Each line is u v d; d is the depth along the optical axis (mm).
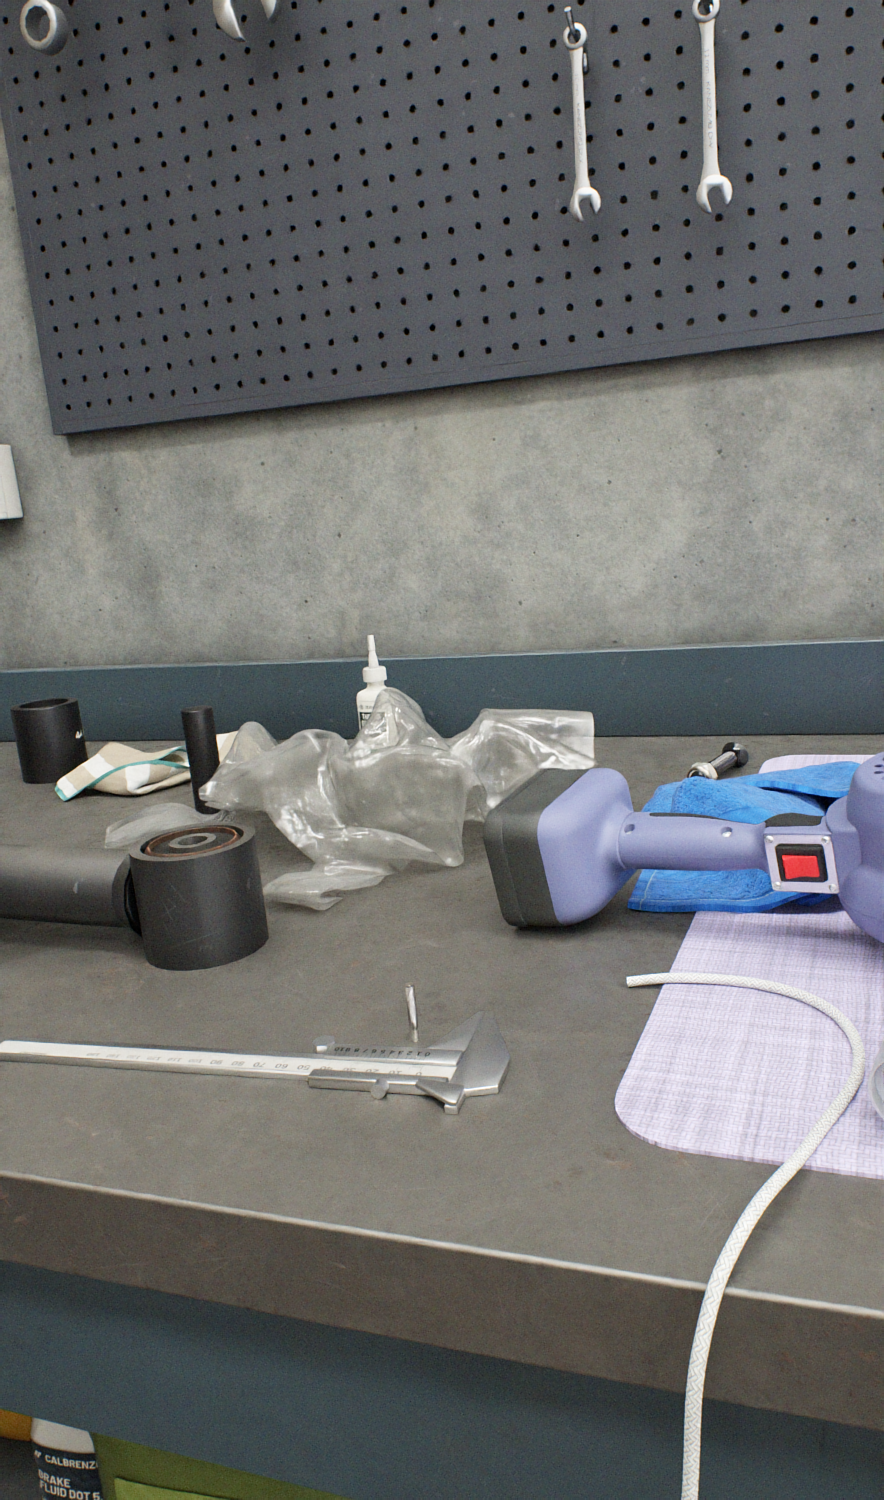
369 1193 371
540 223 916
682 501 952
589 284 915
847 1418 310
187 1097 443
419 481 1027
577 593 1003
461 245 942
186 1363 460
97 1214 391
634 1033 461
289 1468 455
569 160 897
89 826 855
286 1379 443
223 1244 374
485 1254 338
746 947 529
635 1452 393
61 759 1012
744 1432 376
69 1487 976
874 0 800
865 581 919
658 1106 403
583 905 555
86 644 1200
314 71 947
